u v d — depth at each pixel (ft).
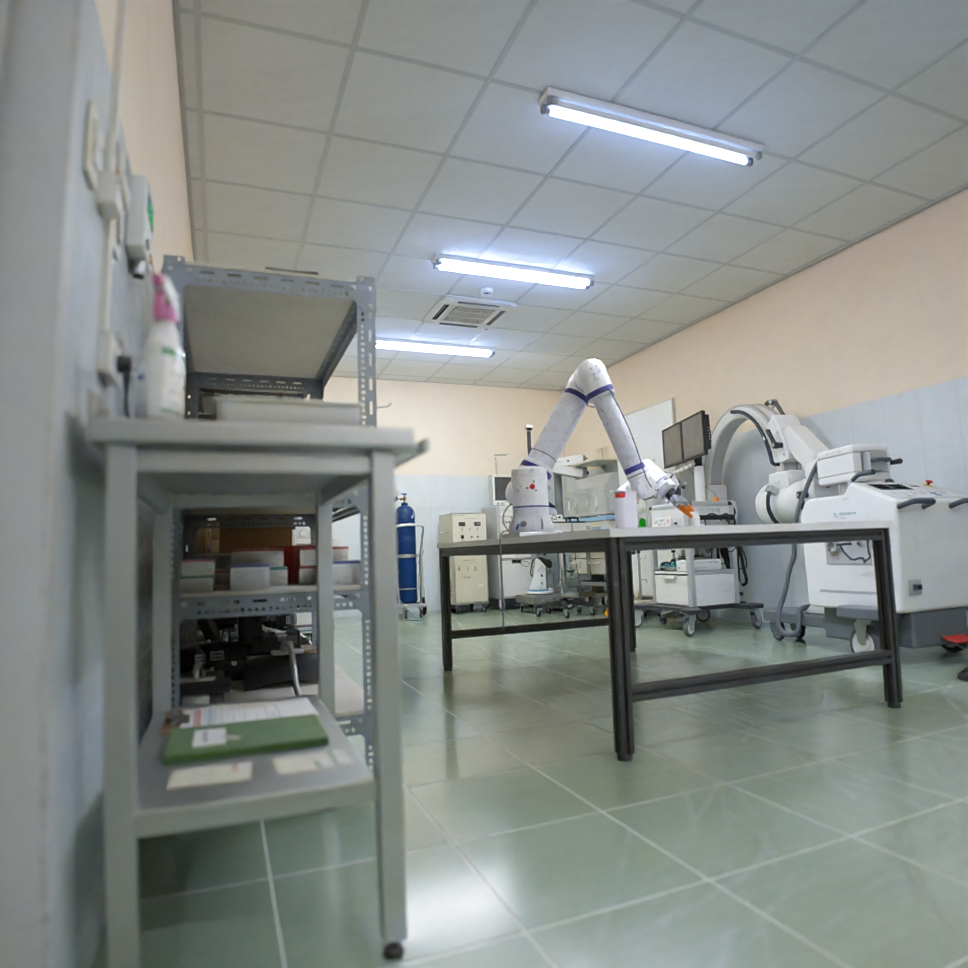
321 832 5.102
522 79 9.318
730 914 3.708
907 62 9.024
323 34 8.312
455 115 10.070
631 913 3.782
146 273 5.239
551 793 5.792
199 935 3.666
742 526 7.386
